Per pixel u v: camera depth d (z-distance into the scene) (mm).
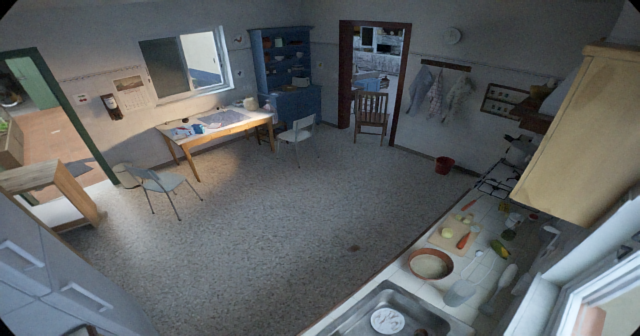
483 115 3016
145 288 2072
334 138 4490
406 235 2644
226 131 3325
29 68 5799
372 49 8749
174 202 3087
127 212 2913
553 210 938
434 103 3267
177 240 2573
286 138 3585
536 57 2313
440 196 3166
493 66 2633
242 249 2499
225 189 3312
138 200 3107
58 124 5447
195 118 3549
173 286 2109
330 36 3817
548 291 972
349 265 2343
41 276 912
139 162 3474
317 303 2015
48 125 5422
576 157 795
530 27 2199
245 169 3701
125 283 2100
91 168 3739
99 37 2437
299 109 4380
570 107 736
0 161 3531
